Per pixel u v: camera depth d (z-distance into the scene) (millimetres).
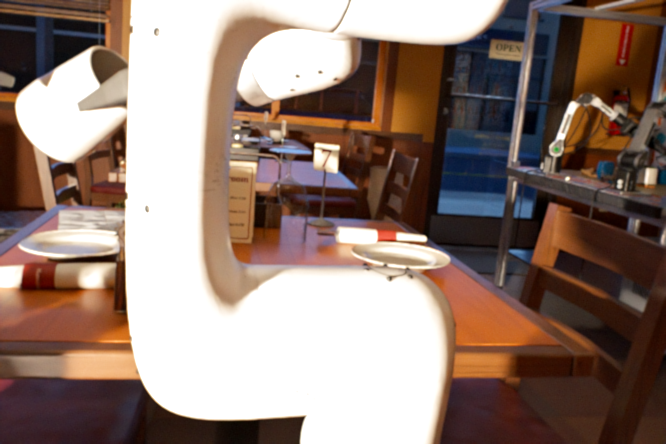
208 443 1801
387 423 318
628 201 2425
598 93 4589
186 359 278
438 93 4398
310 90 536
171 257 265
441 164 4595
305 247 1095
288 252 1049
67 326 652
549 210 1264
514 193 3571
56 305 710
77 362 594
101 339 626
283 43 499
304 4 266
